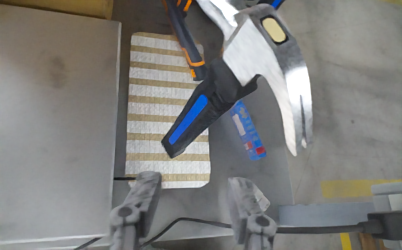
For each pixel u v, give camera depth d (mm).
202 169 471
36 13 360
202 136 490
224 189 475
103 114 344
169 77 509
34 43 347
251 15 166
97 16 408
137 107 471
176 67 520
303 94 177
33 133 313
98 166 323
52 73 341
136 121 463
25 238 280
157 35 530
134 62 497
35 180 299
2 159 296
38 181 300
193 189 459
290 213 456
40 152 309
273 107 562
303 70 173
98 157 326
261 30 165
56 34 359
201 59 492
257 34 166
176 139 388
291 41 169
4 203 284
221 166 487
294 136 184
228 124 518
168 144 434
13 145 303
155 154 455
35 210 290
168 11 500
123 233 97
